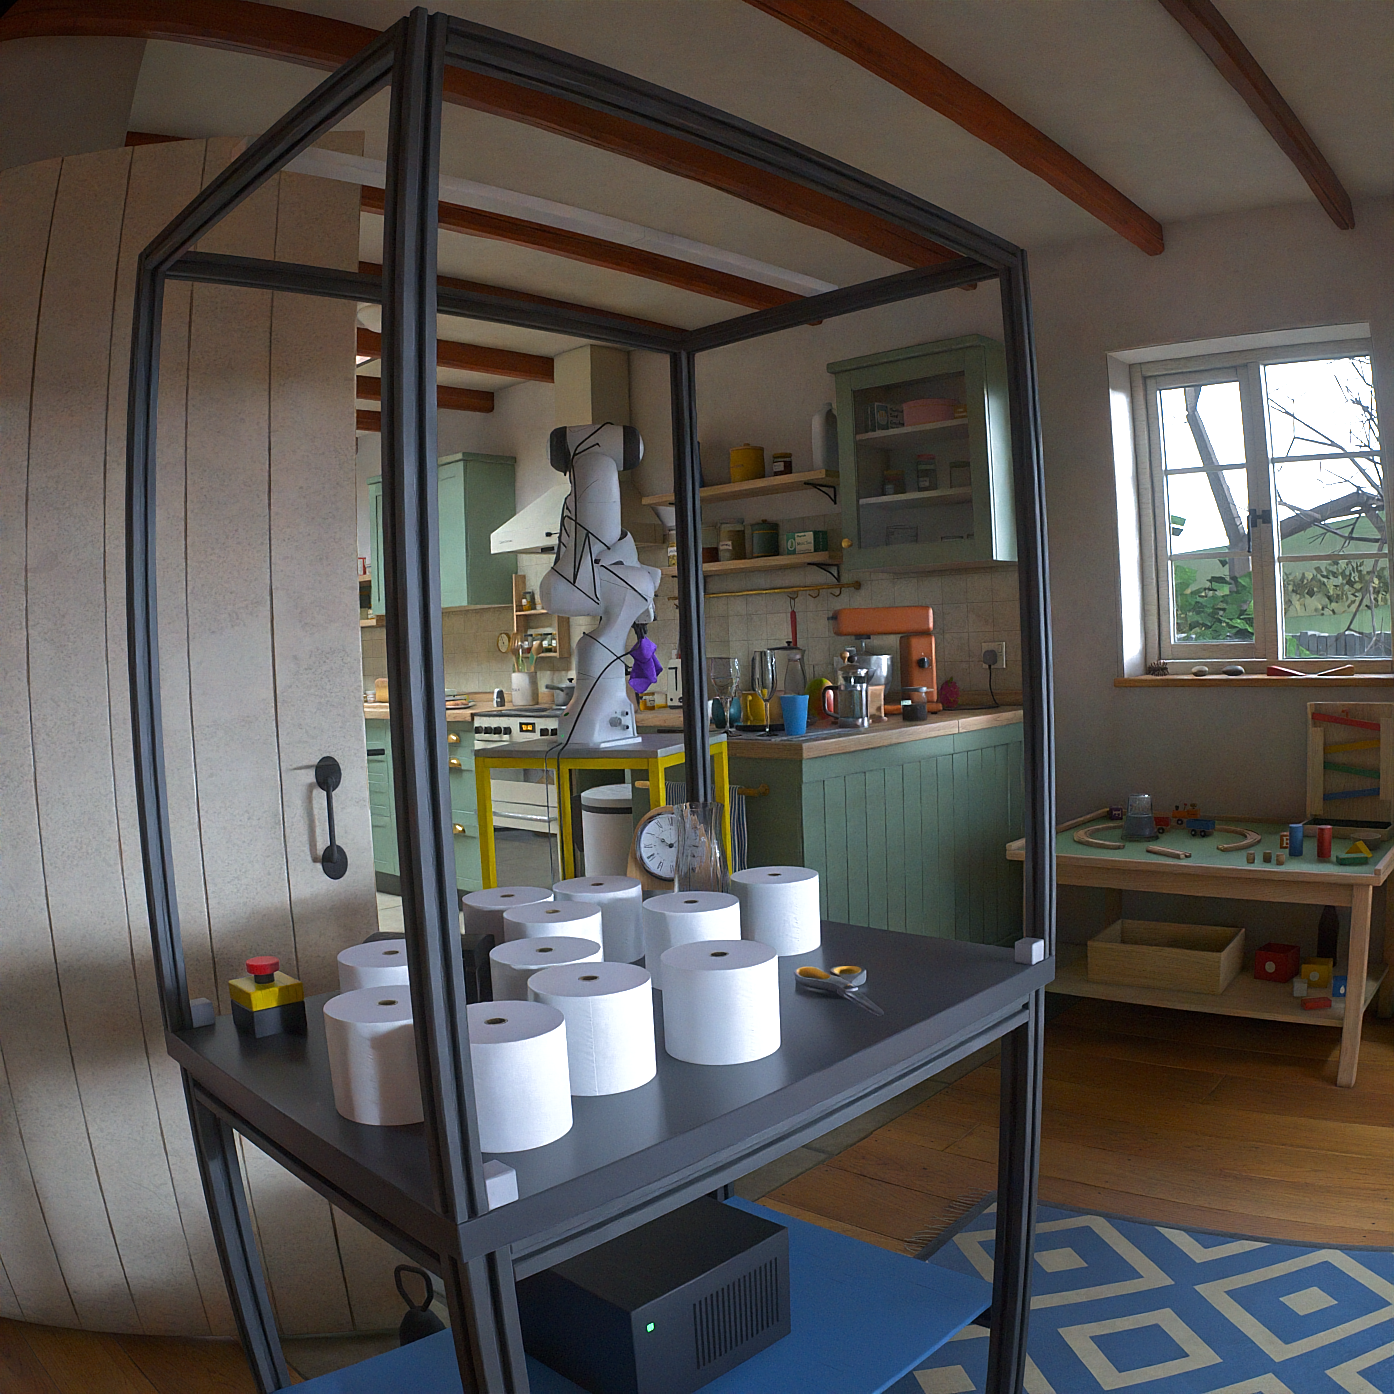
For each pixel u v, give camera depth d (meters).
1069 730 3.753
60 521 1.571
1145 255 3.432
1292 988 2.901
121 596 1.610
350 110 0.860
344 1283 1.744
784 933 1.522
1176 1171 2.264
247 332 1.655
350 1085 0.977
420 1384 1.289
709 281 3.806
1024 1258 1.453
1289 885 2.667
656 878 1.682
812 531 4.173
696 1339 1.295
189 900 1.658
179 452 1.631
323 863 1.723
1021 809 3.694
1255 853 2.866
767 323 1.679
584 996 1.046
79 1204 1.589
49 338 1.545
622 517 4.746
